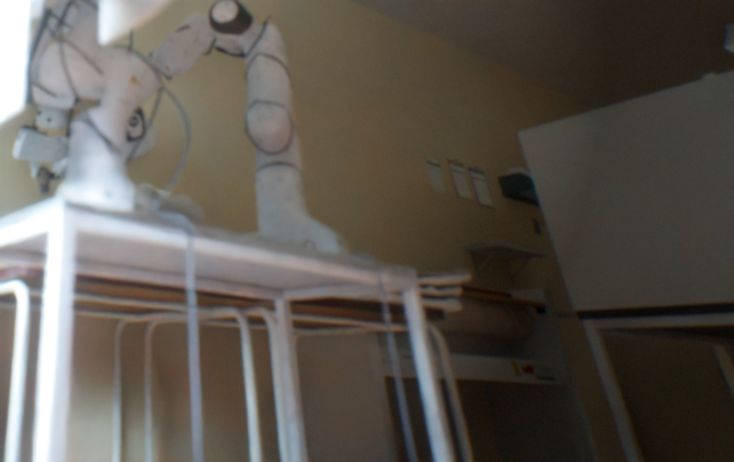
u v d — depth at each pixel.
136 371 2.207
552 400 2.727
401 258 3.187
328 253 1.174
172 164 2.674
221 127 2.915
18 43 0.950
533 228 3.958
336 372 2.256
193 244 0.993
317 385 2.311
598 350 2.395
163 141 2.701
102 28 0.958
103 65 1.219
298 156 1.493
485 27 4.189
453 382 1.814
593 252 2.477
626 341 3.706
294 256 1.118
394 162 3.492
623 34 4.201
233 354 2.440
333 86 3.492
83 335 2.162
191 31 1.698
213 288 1.433
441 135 3.854
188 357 2.335
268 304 1.704
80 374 2.101
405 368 2.257
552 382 2.661
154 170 2.612
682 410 3.419
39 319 2.106
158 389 2.222
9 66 0.971
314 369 2.341
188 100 2.878
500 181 3.961
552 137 2.716
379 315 1.852
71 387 2.068
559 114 4.839
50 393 0.767
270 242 1.095
